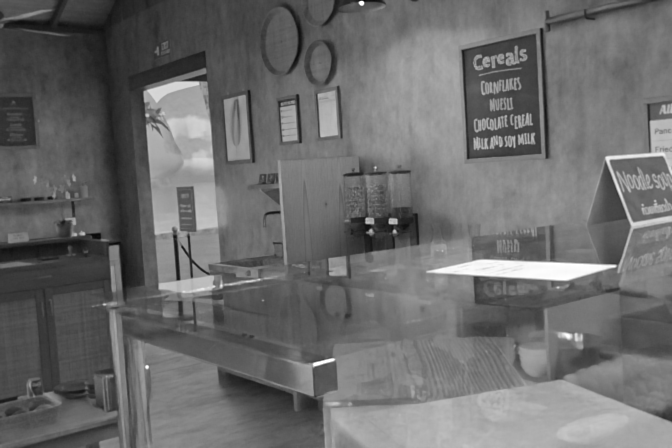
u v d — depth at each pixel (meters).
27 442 2.902
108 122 8.242
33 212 7.785
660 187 0.951
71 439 3.043
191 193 6.637
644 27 3.451
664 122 3.409
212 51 6.474
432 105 4.525
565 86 3.801
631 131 3.546
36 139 7.771
